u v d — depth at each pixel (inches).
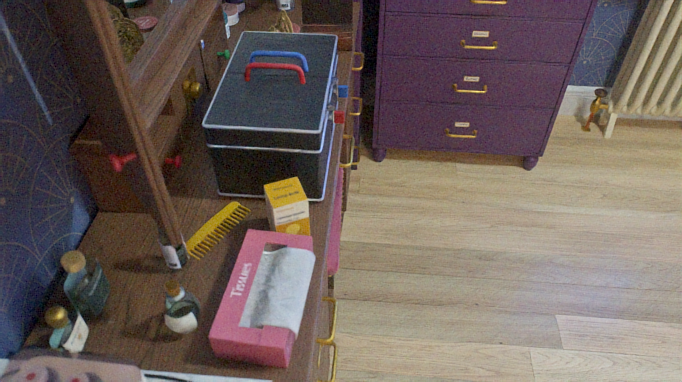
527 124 80.97
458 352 64.92
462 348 65.30
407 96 79.22
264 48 44.53
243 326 32.23
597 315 68.67
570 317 68.42
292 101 39.17
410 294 70.87
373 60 95.08
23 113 33.19
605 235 78.26
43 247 36.06
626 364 63.85
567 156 90.72
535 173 87.68
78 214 40.12
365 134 94.82
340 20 58.17
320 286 36.37
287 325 31.39
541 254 75.69
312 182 40.27
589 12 67.91
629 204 82.73
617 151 91.68
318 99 39.35
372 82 97.61
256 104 38.89
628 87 86.55
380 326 67.43
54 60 36.02
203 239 39.28
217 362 32.39
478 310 69.13
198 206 41.66
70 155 38.59
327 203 41.92
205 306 35.20
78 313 32.46
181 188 43.07
